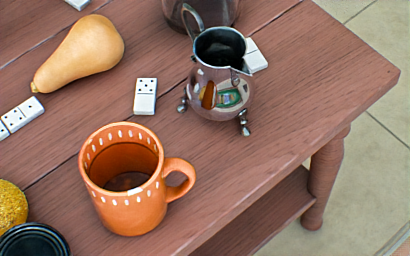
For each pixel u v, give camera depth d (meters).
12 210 0.669
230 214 0.721
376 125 1.309
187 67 0.830
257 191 0.736
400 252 1.143
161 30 0.865
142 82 0.802
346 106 0.802
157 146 0.652
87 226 0.695
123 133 0.673
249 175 0.741
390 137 1.293
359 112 0.819
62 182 0.725
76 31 0.779
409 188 1.225
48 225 0.658
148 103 0.783
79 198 0.715
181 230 0.698
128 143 0.687
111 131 0.666
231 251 1.002
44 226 0.659
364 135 1.294
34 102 0.778
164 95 0.803
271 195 1.063
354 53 0.853
